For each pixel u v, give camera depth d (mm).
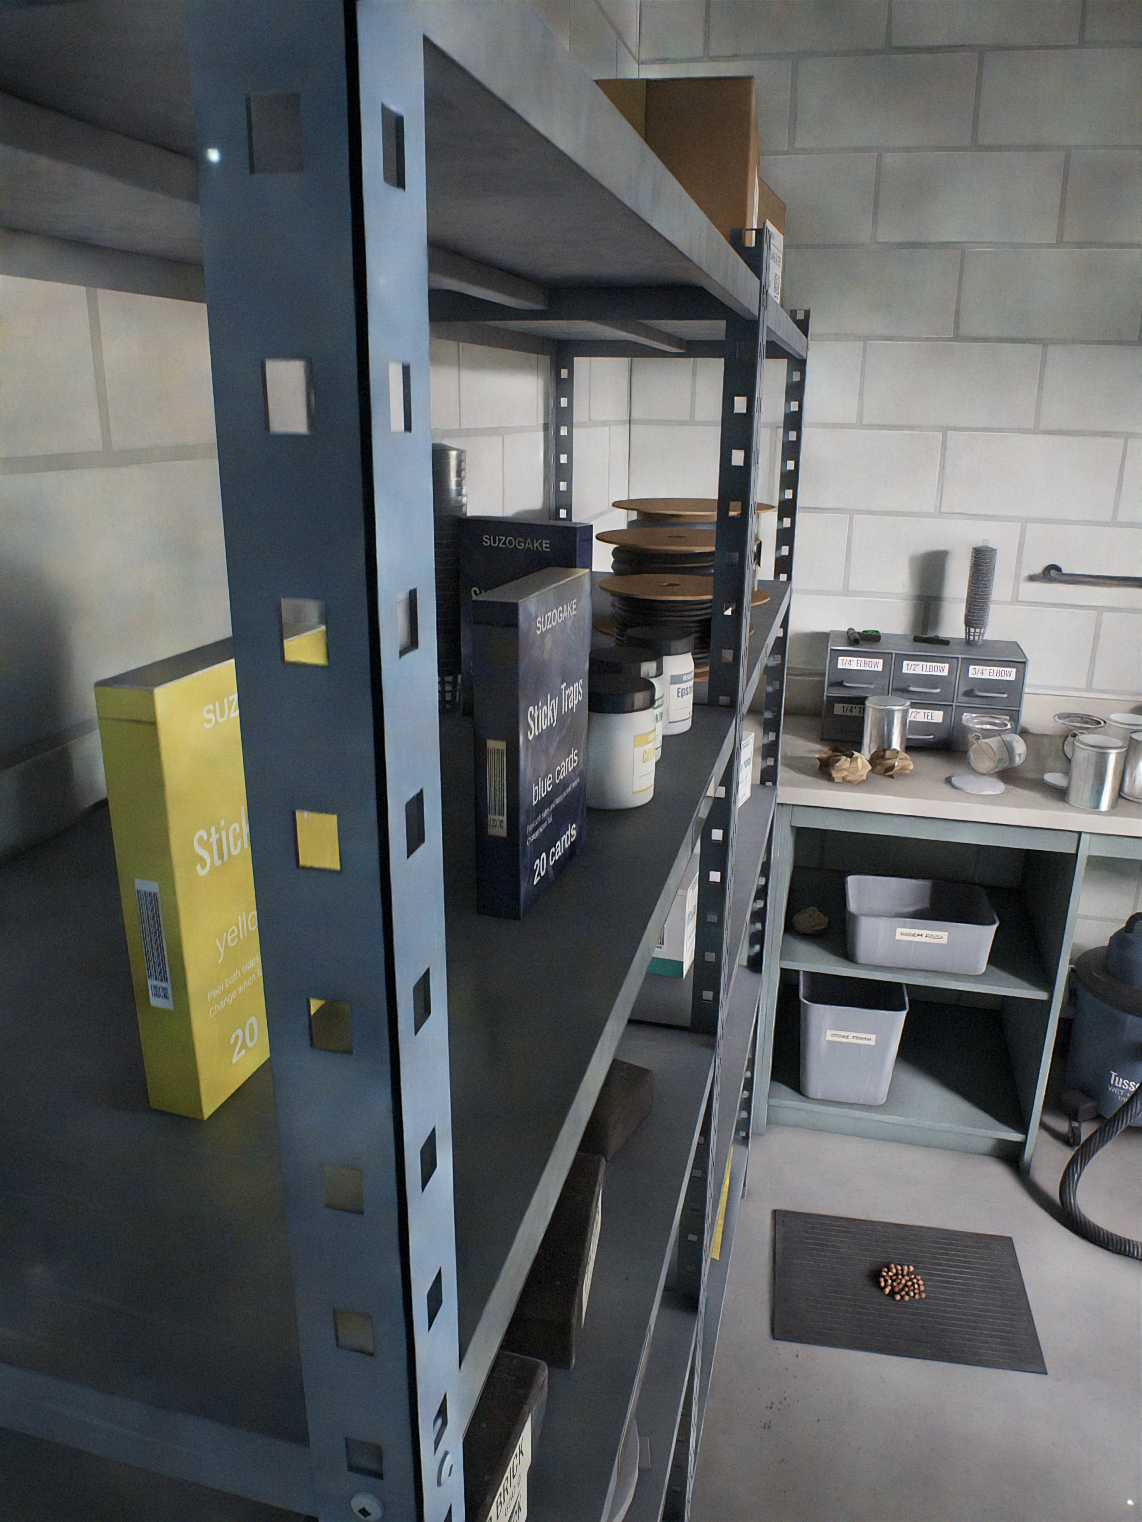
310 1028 280
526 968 624
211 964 480
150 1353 365
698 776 950
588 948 648
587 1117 541
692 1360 1450
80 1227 421
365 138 213
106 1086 509
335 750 252
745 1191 2400
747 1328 2056
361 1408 318
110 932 658
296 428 1131
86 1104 496
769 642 1557
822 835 2952
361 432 228
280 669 249
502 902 680
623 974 619
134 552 888
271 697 252
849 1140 2598
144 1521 706
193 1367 360
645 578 1360
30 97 397
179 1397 348
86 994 588
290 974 275
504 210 643
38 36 329
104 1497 721
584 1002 590
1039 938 2542
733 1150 2361
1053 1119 2677
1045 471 2546
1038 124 2336
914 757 2514
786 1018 2933
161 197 490
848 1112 2553
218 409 234
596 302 1073
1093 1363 1973
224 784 476
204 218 222
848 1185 2446
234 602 247
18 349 742
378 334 228
